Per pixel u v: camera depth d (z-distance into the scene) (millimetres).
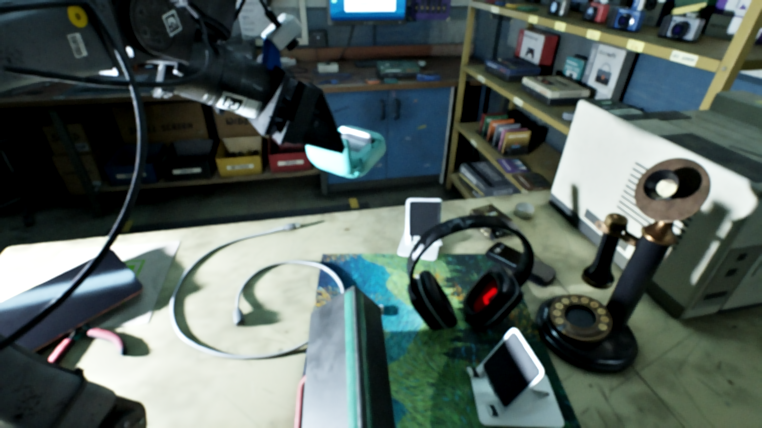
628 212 693
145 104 2596
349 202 2641
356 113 2445
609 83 1675
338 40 2814
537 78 1851
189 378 527
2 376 247
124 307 629
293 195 2708
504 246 752
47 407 278
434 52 2982
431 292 540
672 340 591
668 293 632
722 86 941
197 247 761
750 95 821
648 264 510
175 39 334
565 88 1717
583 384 528
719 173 535
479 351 566
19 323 583
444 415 486
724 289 591
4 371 247
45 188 2586
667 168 469
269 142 2784
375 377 440
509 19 2518
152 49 313
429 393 511
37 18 236
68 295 198
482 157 3009
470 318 593
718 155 565
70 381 294
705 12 1251
